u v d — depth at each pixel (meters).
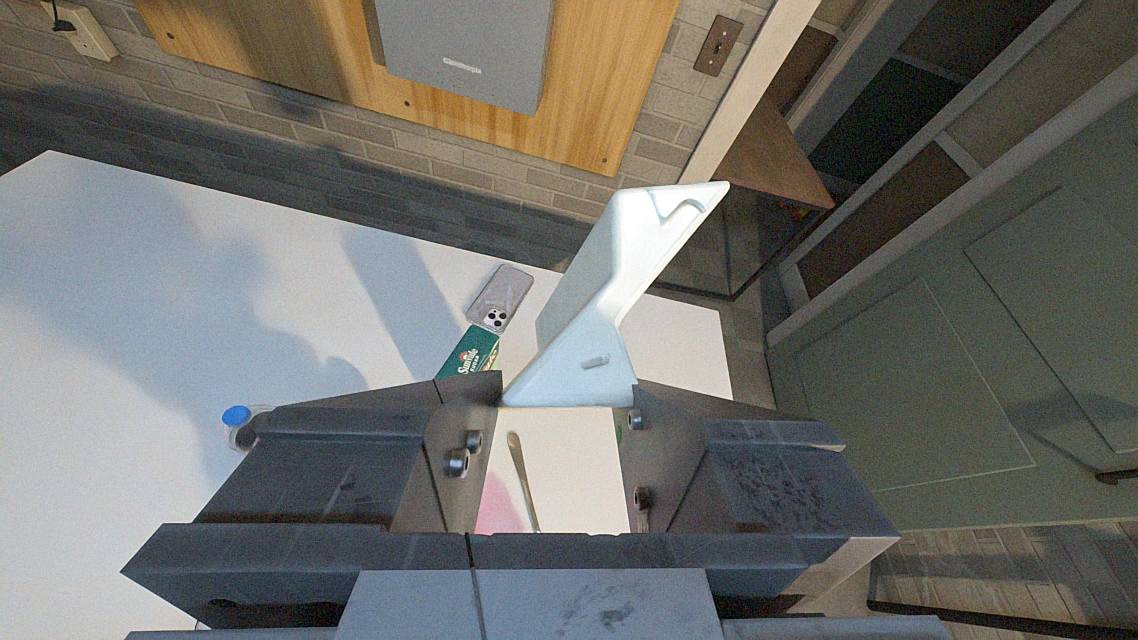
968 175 1.431
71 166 0.601
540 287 0.705
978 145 1.425
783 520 0.052
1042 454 0.875
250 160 1.238
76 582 0.354
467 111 1.020
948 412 1.079
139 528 0.385
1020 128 1.305
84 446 0.411
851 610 1.354
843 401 1.430
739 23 0.819
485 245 1.480
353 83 0.984
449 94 0.986
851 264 1.886
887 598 1.407
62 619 0.339
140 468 0.412
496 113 1.017
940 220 1.276
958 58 2.431
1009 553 1.111
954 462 1.036
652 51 0.865
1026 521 0.874
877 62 2.310
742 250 2.471
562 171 1.171
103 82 1.058
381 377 0.535
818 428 0.064
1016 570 1.089
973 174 1.414
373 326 0.576
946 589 1.239
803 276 2.204
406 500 0.051
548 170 1.172
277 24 0.885
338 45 0.911
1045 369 0.904
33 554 0.357
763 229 2.687
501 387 0.149
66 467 0.398
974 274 1.101
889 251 1.437
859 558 0.055
